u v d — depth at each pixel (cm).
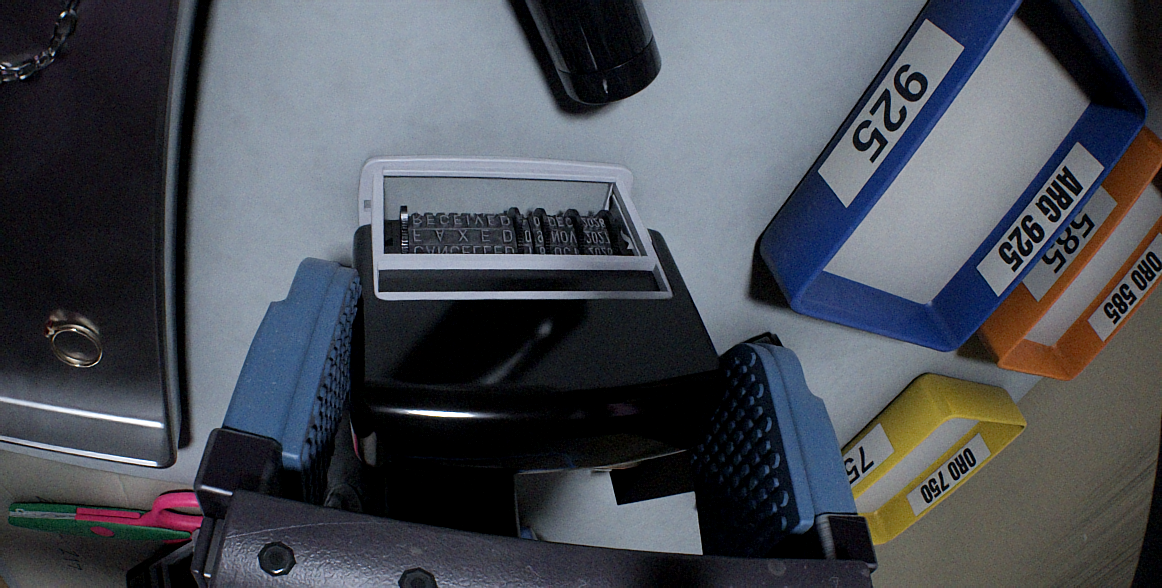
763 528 12.2
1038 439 37.4
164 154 13.1
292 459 9.3
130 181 15.1
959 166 20.8
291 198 17.4
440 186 18.3
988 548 39.2
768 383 13.2
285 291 19.6
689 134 18.7
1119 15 17.2
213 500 8.5
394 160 17.1
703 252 22.2
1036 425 37.7
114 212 15.6
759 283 23.9
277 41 14.1
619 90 14.6
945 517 43.2
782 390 13.1
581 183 19.2
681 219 20.9
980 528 40.2
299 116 15.7
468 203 18.9
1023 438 38.5
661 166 19.3
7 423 18.6
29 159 13.5
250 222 17.6
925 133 16.3
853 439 34.5
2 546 27.1
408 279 15.0
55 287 16.6
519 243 17.0
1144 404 30.3
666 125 18.3
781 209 21.3
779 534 11.6
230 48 13.8
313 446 10.4
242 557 7.3
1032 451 37.6
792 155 19.9
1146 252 27.1
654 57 14.6
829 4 16.2
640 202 20.1
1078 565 32.3
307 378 10.3
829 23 16.7
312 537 7.8
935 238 23.3
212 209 16.9
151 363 19.9
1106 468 32.1
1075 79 18.6
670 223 21.0
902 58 17.0
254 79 14.6
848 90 18.4
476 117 17.0
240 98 14.9
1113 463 31.7
